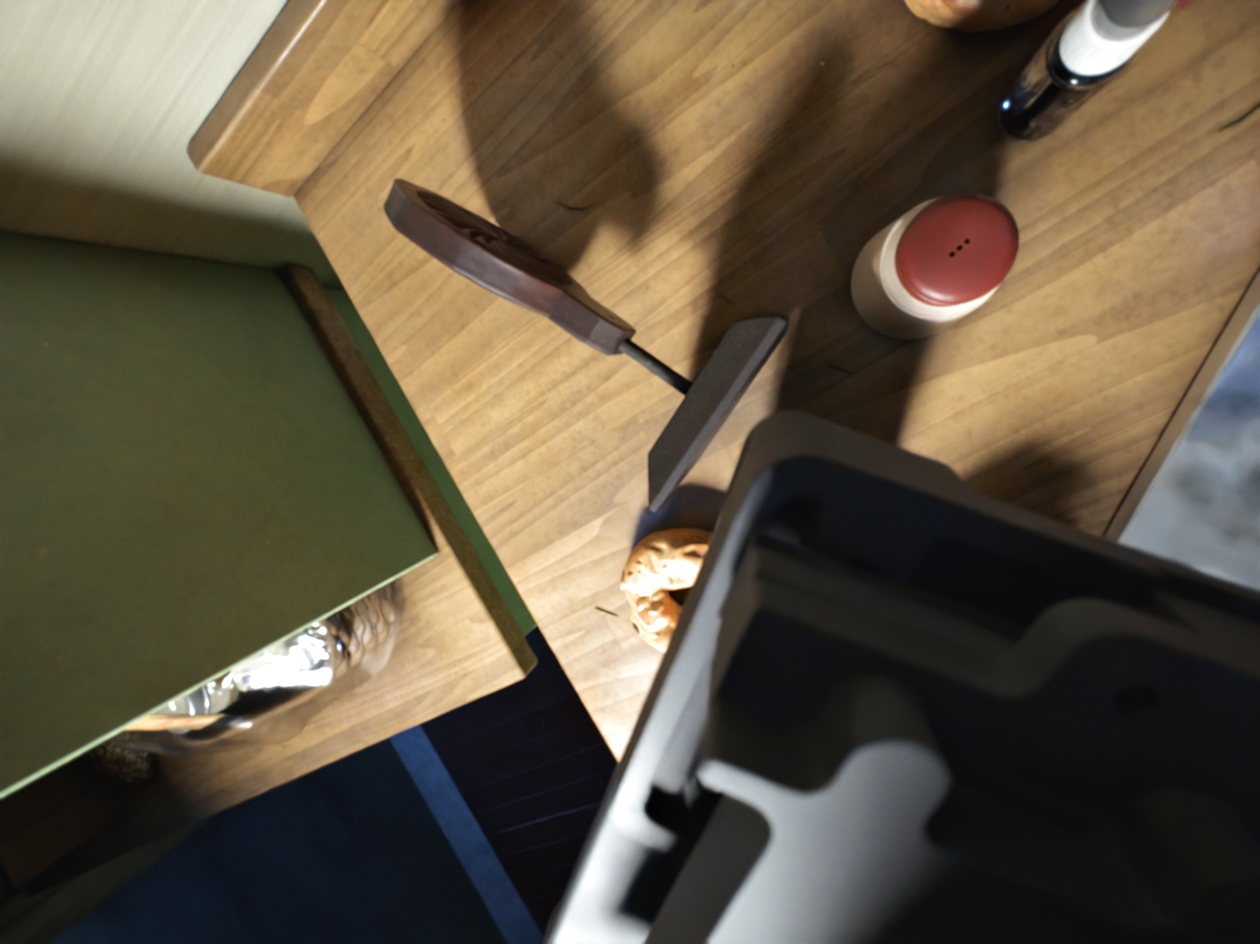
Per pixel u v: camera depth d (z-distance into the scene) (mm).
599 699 412
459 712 1687
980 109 270
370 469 492
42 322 336
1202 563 262
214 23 304
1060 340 277
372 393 522
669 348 345
